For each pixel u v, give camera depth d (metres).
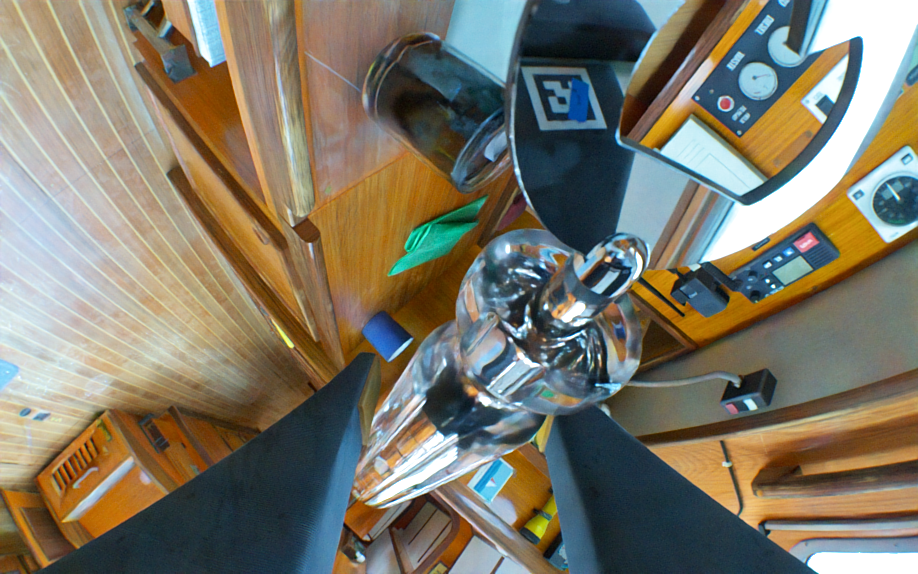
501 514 0.833
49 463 1.240
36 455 1.132
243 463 0.053
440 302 1.034
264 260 0.712
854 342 0.351
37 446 1.116
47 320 0.901
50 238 0.769
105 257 0.992
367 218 0.477
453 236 0.790
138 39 0.572
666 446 0.598
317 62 0.233
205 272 1.496
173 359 1.705
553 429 0.072
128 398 1.560
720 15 0.331
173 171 1.008
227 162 0.500
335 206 0.397
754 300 0.550
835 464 0.311
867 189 0.333
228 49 0.258
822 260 0.435
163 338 1.531
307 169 0.277
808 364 0.412
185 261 1.345
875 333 0.323
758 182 0.425
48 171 0.658
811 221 0.426
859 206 0.353
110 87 0.671
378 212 0.489
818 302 0.474
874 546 0.242
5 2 0.338
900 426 0.239
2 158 0.526
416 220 0.617
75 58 0.548
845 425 0.303
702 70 0.399
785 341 0.496
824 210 0.402
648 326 1.023
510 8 0.343
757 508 0.418
